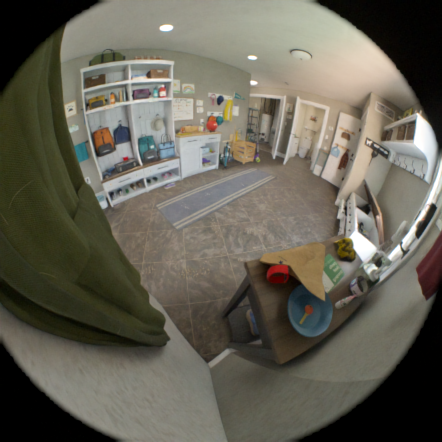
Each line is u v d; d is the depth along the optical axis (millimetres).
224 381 258
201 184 2340
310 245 405
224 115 2607
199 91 1983
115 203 1873
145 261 1209
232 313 888
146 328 187
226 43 975
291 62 1110
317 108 3420
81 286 81
